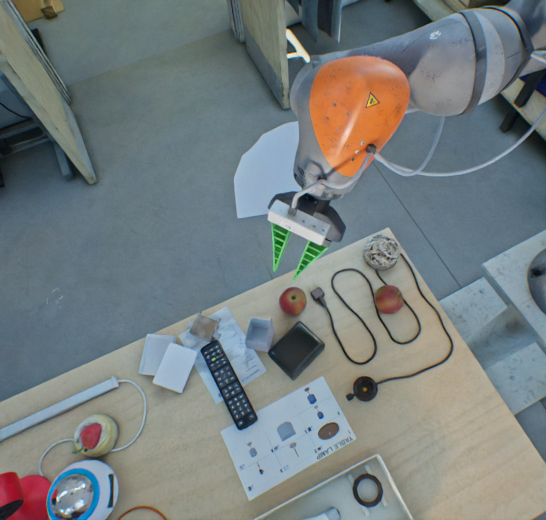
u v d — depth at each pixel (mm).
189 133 2351
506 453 861
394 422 893
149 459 881
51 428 914
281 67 2130
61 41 2706
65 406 919
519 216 2057
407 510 800
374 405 908
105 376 956
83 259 2049
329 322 988
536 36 674
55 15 2799
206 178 2220
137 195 2192
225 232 2082
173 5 2812
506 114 2323
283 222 646
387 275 1032
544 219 2045
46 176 2265
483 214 2069
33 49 2152
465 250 1993
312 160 616
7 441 906
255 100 2434
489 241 2007
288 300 954
